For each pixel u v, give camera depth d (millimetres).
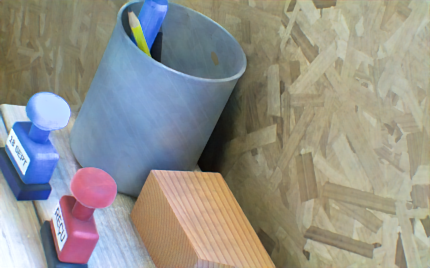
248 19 1010
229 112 1022
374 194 851
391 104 844
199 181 942
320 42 921
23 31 1421
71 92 1293
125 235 931
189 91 917
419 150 815
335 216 886
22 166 907
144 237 931
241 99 1008
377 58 861
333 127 898
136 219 943
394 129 839
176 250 893
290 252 930
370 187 855
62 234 856
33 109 888
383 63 855
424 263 801
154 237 919
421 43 823
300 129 933
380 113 853
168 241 903
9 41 1455
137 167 952
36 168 902
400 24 843
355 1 889
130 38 951
